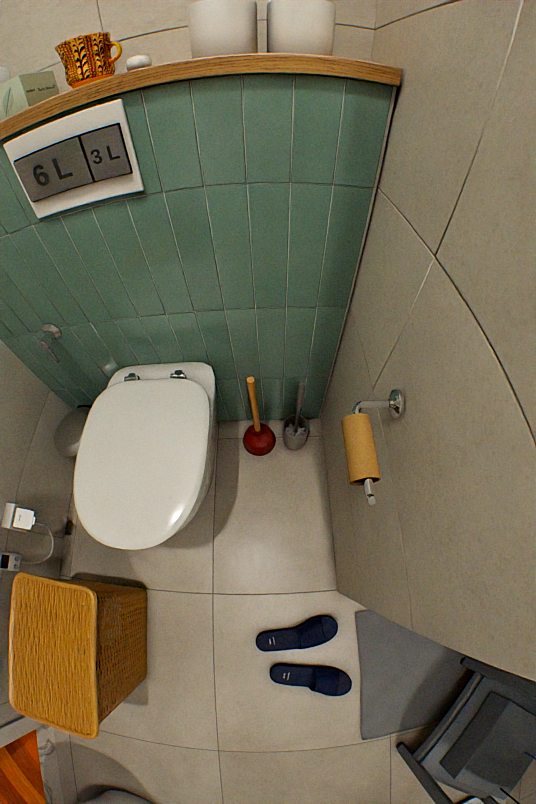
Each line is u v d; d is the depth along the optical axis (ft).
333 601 2.798
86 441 2.112
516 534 0.603
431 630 0.955
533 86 0.290
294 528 3.221
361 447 1.256
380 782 1.599
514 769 1.035
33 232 1.325
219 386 3.155
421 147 0.854
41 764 1.331
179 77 0.761
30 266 1.539
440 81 0.582
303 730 2.026
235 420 3.903
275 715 2.123
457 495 0.909
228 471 3.557
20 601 1.567
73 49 0.575
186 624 2.622
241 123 1.027
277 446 3.740
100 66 0.727
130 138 0.986
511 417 0.655
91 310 2.025
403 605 1.257
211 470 2.476
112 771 1.523
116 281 1.824
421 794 1.429
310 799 1.522
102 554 2.944
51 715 1.127
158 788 1.491
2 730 1.038
